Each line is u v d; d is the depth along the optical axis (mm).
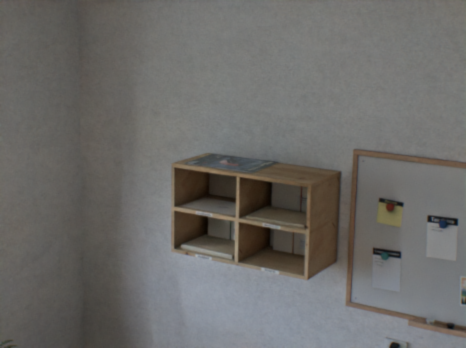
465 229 2919
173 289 3626
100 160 3702
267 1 3158
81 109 3705
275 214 3124
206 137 3402
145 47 3474
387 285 3104
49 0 3464
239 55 3259
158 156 3540
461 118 2870
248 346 3481
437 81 2889
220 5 3262
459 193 2907
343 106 3079
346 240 3170
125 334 3810
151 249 3647
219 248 3238
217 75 3325
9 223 3435
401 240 3046
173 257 3595
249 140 3304
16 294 3522
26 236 3528
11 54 3326
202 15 3310
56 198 3654
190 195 3319
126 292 3762
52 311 3726
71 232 3766
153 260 3652
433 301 3026
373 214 3083
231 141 3346
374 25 2966
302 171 3105
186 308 3609
